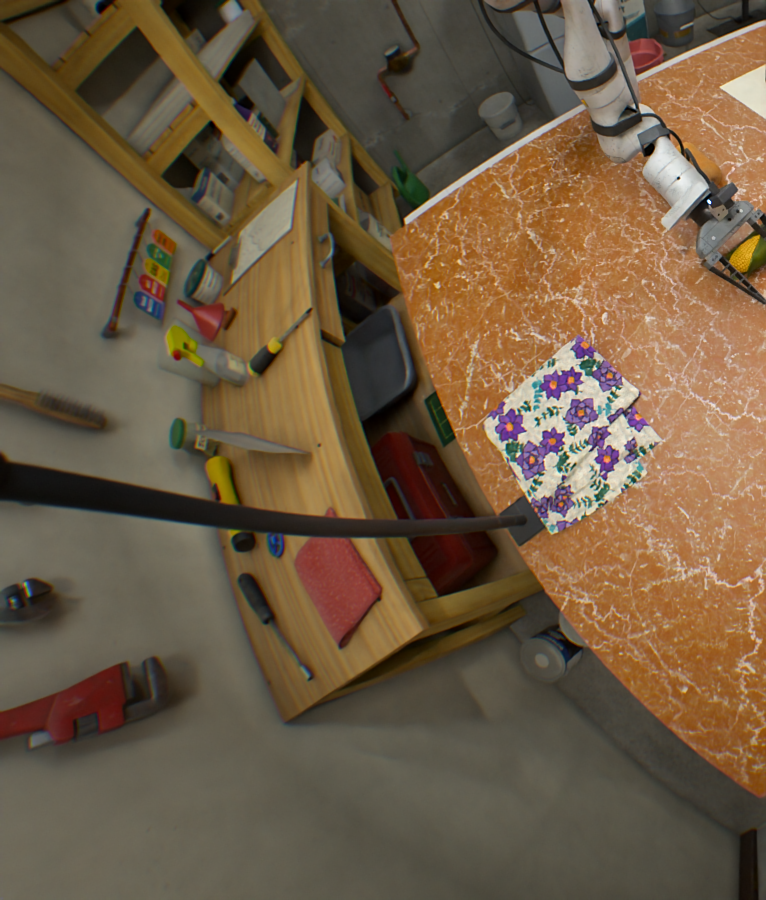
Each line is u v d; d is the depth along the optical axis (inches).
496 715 18.23
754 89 39.51
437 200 31.06
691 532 19.14
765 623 16.45
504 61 73.35
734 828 17.79
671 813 17.22
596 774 18.33
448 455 35.26
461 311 25.40
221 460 10.56
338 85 47.58
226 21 21.44
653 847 11.33
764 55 43.18
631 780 19.96
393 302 44.77
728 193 22.44
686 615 16.50
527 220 30.01
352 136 53.51
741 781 10.44
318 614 8.76
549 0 18.43
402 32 52.45
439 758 9.50
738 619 16.53
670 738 26.26
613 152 23.43
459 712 15.46
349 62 47.14
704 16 105.91
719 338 25.59
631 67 34.20
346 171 46.42
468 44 64.64
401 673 14.27
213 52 15.40
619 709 28.00
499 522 15.64
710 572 17.95
